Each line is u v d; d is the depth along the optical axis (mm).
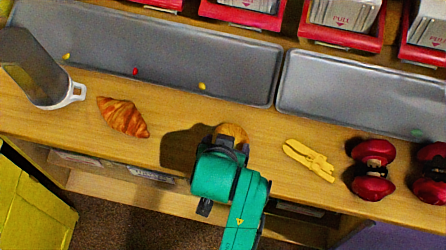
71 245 2104
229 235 1012
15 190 1462
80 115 1308
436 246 1464
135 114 1276
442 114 1305
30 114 1309
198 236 2113
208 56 1342
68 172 2046
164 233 2116
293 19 1371
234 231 1009
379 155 1213
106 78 1332
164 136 1295
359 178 1197
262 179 1005
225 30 1364
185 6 1380
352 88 1321
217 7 931
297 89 1321
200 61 1339
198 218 2022
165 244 2105
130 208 2140
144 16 1356
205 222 2032
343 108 1309
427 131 1294
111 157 1290
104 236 2113
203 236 2113
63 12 1371
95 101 1317
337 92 1319
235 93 1318
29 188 1544
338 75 1330
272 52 1345
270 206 1779
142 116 1308
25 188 1517
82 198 2150
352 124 1298
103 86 1327
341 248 1772
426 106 1310
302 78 1328
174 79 1327
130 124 1267
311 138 1294
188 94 1322
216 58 1341
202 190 987
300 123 1303
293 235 2006
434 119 1302
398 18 1359
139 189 2049
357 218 1483
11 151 2197
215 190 983
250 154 1285
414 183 1219
